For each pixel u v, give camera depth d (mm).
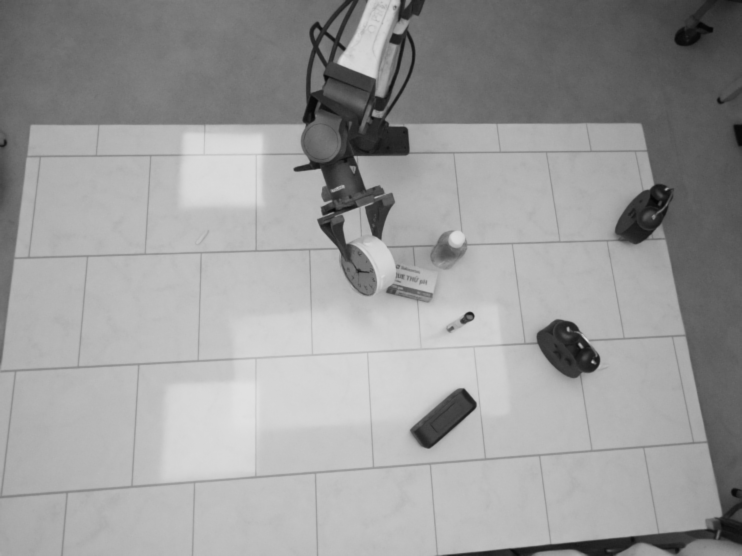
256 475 953
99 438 943
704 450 1049
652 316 1112
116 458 937
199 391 981
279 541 929
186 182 1084
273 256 1062
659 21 2246
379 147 1138
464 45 2112
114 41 1957
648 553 939
